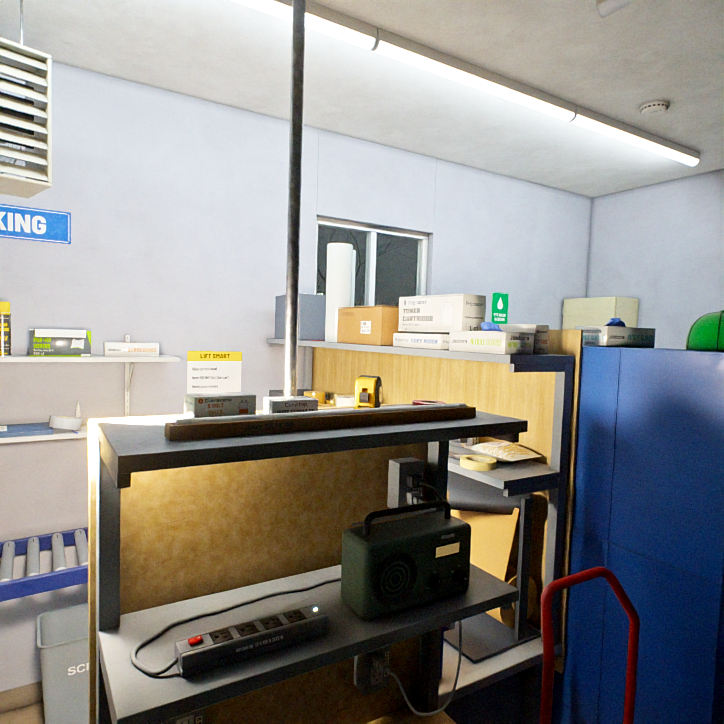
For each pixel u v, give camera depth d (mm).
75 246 2550
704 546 1351
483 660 1597
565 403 1636
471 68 2353
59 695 2274
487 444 1776
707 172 3746
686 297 3871
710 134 3063
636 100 2660
